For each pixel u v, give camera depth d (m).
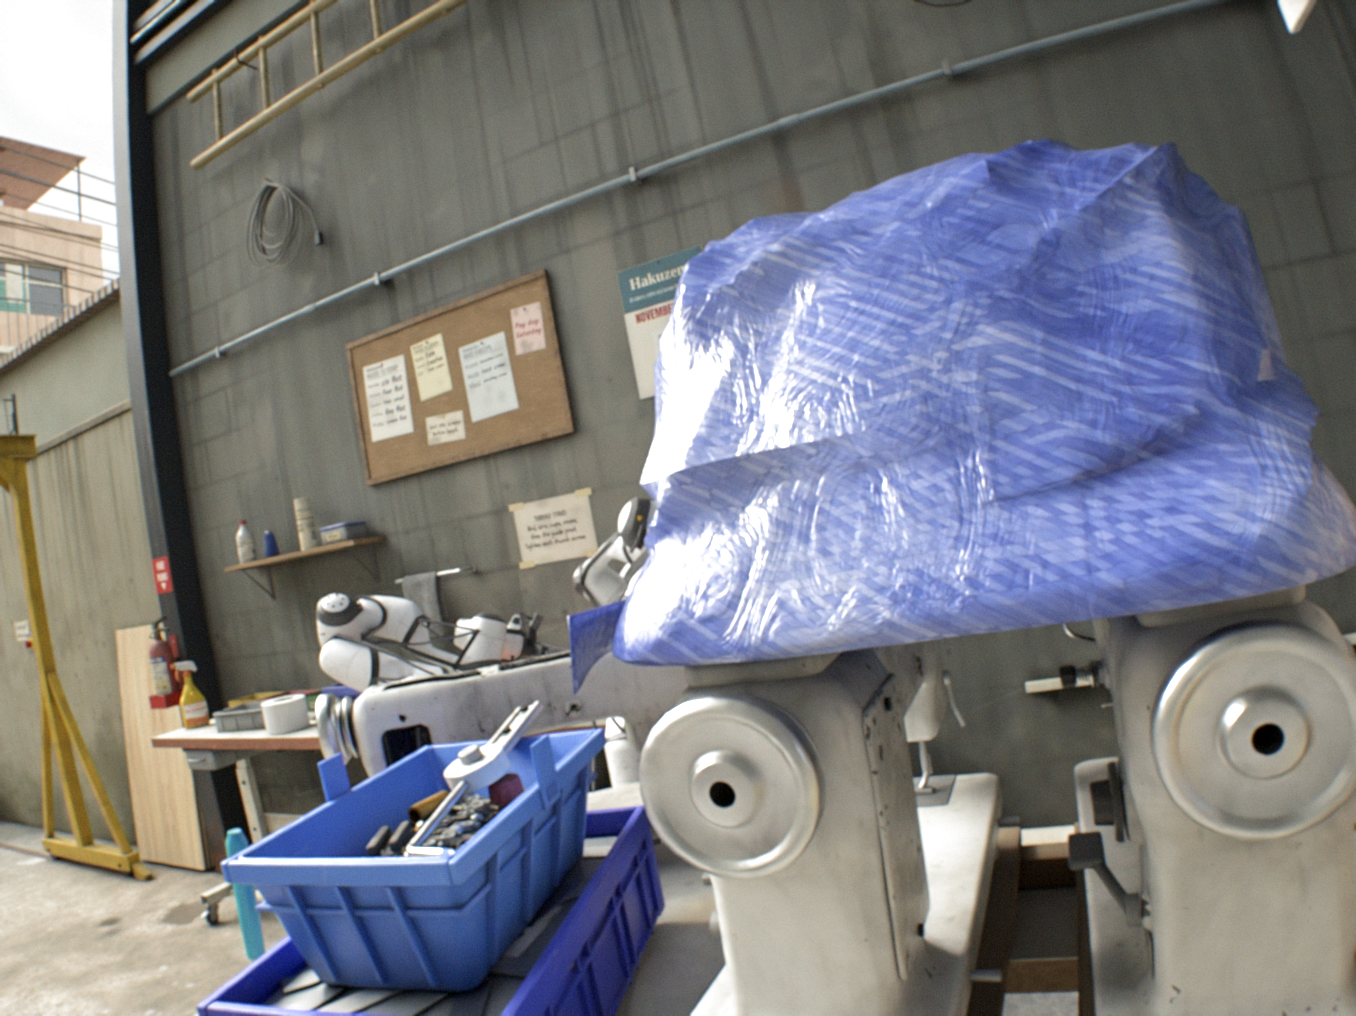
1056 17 2.039
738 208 2.473
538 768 0.737
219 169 3.512
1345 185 1.749
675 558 0.498
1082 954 0.604
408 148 3.015
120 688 4.043
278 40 3.246
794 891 0.475
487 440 2.886
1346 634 1.804
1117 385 0.394
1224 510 0.332
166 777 3.708
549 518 2.806
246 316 3.442
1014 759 2.194
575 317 2.731
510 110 2.811
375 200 3.093
